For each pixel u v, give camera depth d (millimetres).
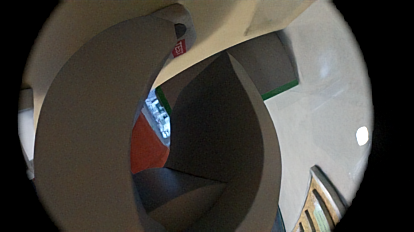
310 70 143
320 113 153
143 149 149
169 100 290
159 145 183
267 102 534
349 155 59
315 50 102
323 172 149
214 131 53
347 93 60
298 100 239
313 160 206
